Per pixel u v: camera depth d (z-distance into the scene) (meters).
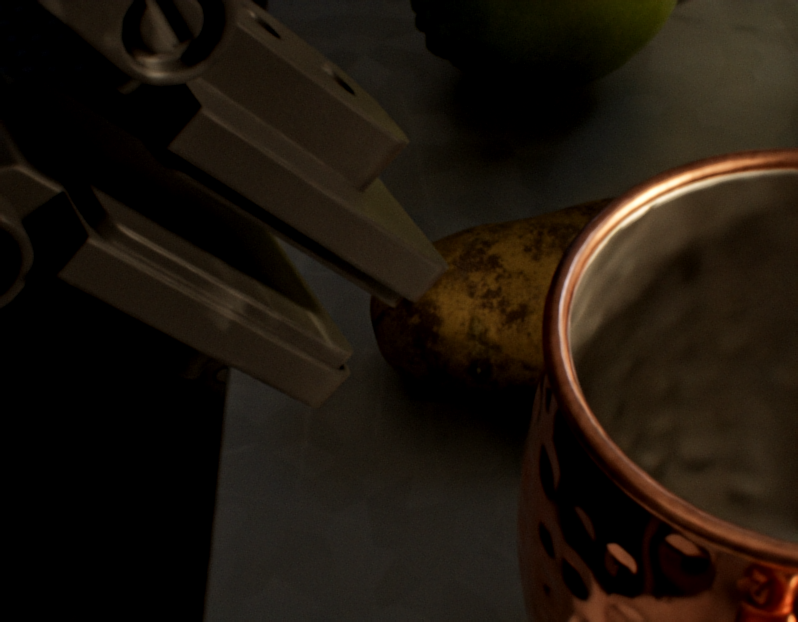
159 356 0.169
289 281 0.178
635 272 0.272
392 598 0.320
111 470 1.427
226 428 0.352
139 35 0.139
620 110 0.420
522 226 0.344
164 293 0.154
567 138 0.413
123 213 0.152
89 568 1.357
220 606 0.321
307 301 0.177
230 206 0.152
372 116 0.164
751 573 0.214
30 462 1.437
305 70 0.155
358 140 0.164
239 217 0.185
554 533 0.243
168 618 1.320
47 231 0.150
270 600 0.321
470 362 0.336
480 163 0.408
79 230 0.147
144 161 0.173
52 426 1.465
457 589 0.321
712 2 0.451
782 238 0.275
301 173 0.152
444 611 0.318
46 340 1.538
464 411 0.353
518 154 0.410
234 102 0.154
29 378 1.505
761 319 0.293
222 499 0.339
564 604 0.246
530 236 0.340
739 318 0.293
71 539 1.378
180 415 1.468
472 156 0.410
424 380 0.343
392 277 0.166
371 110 0.168
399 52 0.440
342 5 0.456
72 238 0.147
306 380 0.169
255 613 0.319
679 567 0.220
